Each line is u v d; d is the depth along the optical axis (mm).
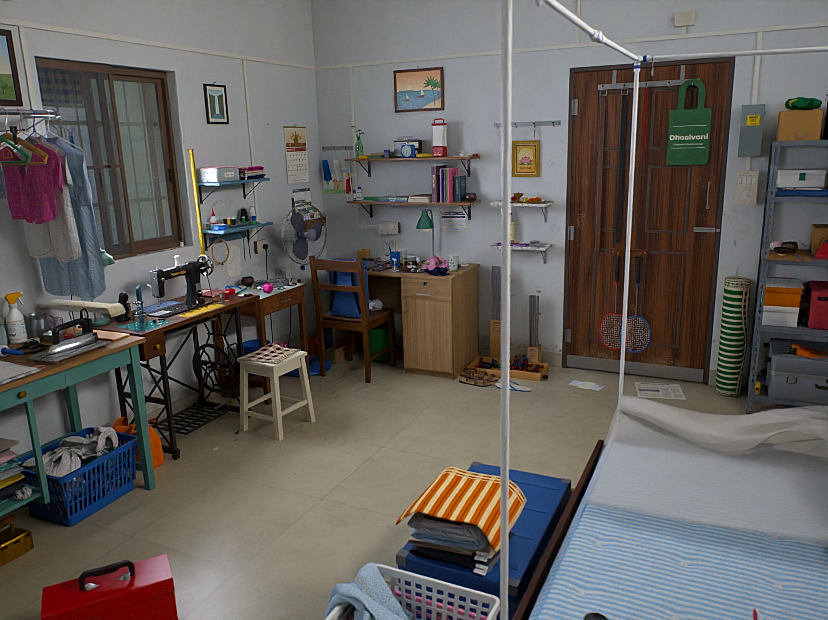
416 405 4290
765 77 3952
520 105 4611
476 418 4063
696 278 4377
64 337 2908
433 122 4914
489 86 4674
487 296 5049
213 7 4206
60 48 3300
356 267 4495
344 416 4148
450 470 2294
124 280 3759
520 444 3699
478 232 4961
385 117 5071
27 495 2767
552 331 4890
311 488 3288
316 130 5323
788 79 3905
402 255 5028
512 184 4765
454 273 4652
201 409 4076
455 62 4739
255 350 4381
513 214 4813
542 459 3519
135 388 3174
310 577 2610
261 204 4784
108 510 3138
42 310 3326
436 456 3586
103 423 3709
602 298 4676
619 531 2032
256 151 4688
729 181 4162
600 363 4789
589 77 4376
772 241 4136
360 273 4489
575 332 4817
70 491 2959
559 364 4917
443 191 4827
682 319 4475
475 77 4702
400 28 4857
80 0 3376
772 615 1663
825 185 3947
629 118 4329
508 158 1175
